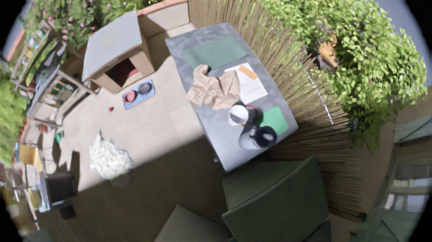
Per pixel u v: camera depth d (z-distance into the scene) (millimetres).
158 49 1616
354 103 512
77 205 1012
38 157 667
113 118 1374
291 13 655
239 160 633
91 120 1334
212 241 840
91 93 1294
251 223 460
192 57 687
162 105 1456
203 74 622
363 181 832
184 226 898
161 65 1563
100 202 1117
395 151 547
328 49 1331
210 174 1347
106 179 1205
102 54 876
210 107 645
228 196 705
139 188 1242
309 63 486
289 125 691
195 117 1458
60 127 1175
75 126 1280
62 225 749
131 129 1370
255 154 644
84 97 1385
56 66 581
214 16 1044
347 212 419
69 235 731
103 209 1100
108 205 1130
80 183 1119
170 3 1242
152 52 1600
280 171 663
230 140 650
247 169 1138
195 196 1284
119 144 1320
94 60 858
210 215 1248
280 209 480
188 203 1261
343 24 310
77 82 963
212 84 652
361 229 337
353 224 497
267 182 621
